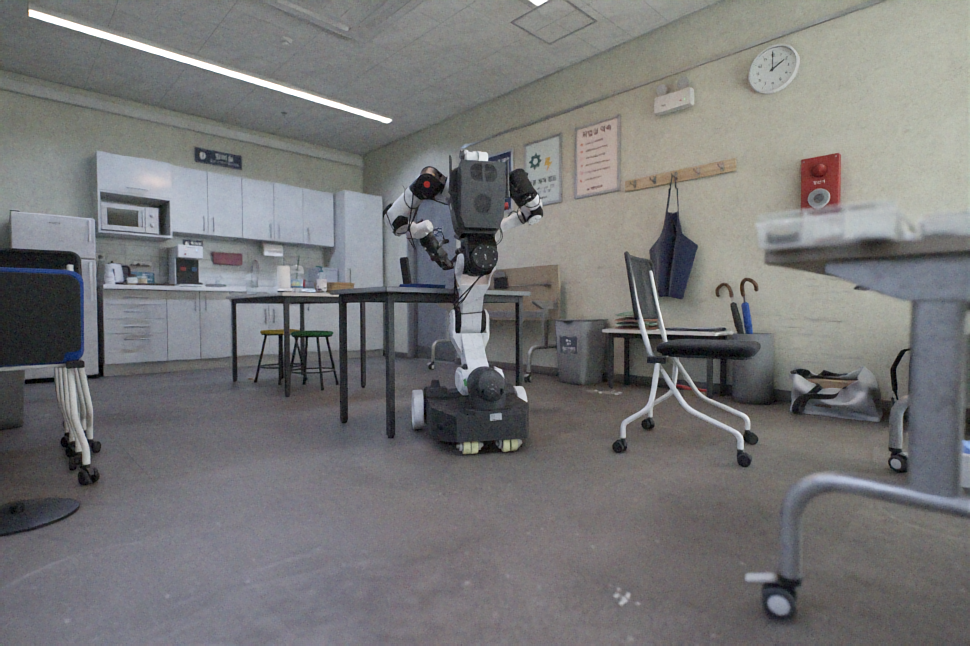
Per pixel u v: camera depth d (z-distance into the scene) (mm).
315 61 4400
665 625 965
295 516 1482
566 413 2952
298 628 959
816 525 1410
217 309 5281
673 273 3719
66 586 1109
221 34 3967
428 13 3694
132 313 4772
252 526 1414
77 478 1828
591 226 4375
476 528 1396
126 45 4126
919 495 833
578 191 4454
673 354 2056
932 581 1118
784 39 3278
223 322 5324
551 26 3867
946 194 2738
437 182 2268
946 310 805
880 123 2934
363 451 2166
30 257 2014
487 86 4900
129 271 4963
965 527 1395
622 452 2139
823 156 3089
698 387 3728
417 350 6428
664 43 3862
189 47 4161
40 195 4732
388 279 6661
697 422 2707
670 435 2427
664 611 1009
